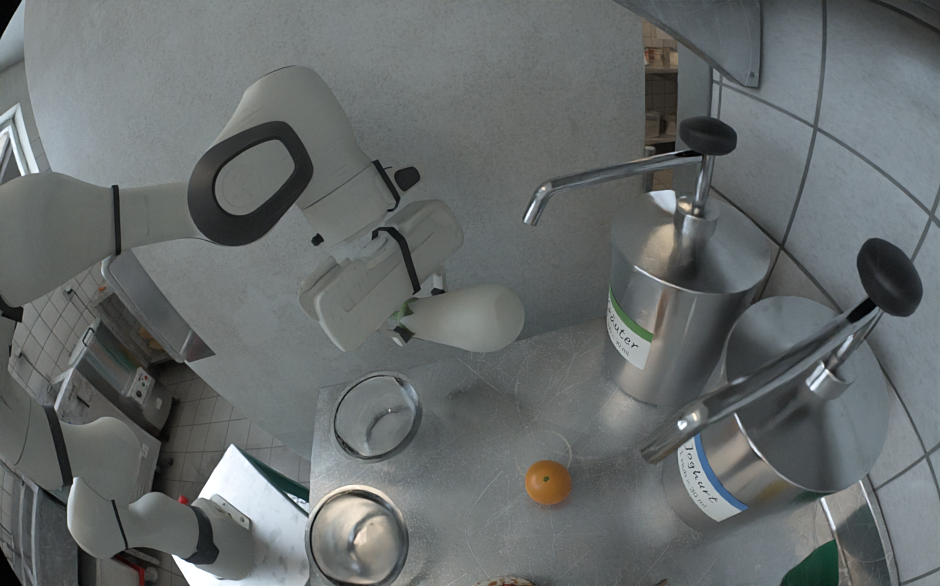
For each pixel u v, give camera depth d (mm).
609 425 385
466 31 322
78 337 1096
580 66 369
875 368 146
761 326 207
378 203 310
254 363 613
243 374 630
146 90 236
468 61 348
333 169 274
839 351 139
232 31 244
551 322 686
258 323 546
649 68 2128
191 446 1410
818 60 160
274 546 451
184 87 263
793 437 144
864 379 143
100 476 192
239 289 489
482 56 346
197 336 531
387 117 376
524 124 414
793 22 163
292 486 773
